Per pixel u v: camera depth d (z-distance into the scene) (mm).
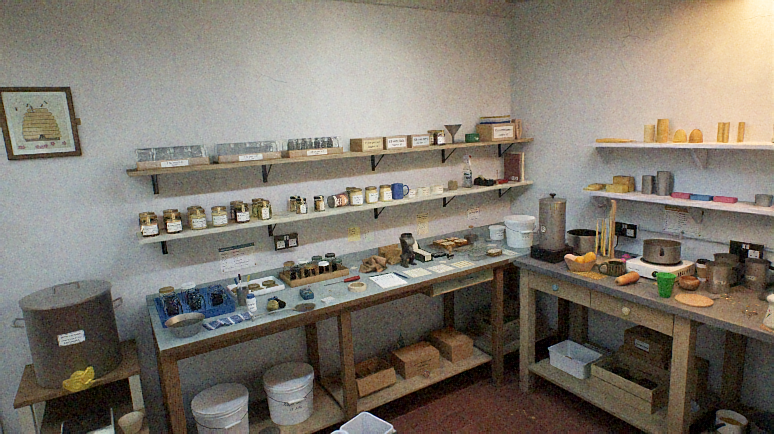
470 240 3377
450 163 3398
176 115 2408
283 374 2595
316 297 2451
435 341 3233
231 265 2657
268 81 2631
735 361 2452
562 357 2905
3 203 2087
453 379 3263
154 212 2415
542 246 2879
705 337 2643
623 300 2360
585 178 3158
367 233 3102
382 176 3107
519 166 3489
